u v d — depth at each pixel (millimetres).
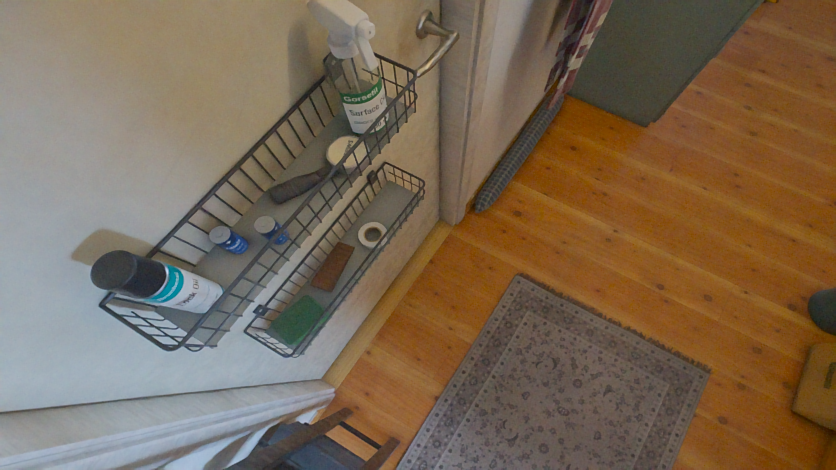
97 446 441
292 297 822
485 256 1613
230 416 726
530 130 1728
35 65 262
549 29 1176
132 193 375
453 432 1385
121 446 473
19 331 356
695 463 1351
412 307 1542
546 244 1629
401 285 1563
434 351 1484
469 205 1651
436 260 1608
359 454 1367
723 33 1313
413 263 1594
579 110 1859
